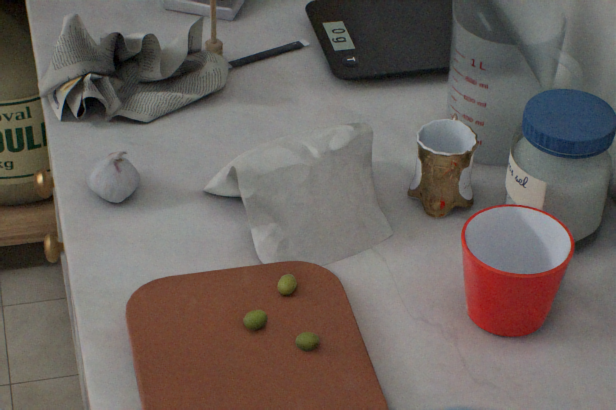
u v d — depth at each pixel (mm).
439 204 1391
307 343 1213
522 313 1247
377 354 1252
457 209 1411
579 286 1330
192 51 1555
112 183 1373
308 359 1215
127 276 1318
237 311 1258
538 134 1294
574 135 1286
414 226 1388
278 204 1323
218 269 1330
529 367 1246
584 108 1320
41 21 1649
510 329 1264
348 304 1270
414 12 1659
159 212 1391
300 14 1681
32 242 2557
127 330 1244
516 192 1341
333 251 1344
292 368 1207
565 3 1496
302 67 1595
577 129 1294
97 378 1217
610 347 1269
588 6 1438
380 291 1315
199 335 1233
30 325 2508
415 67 1570
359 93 1560
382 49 1596
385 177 1446
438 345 1263
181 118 1512
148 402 1171
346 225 1354
